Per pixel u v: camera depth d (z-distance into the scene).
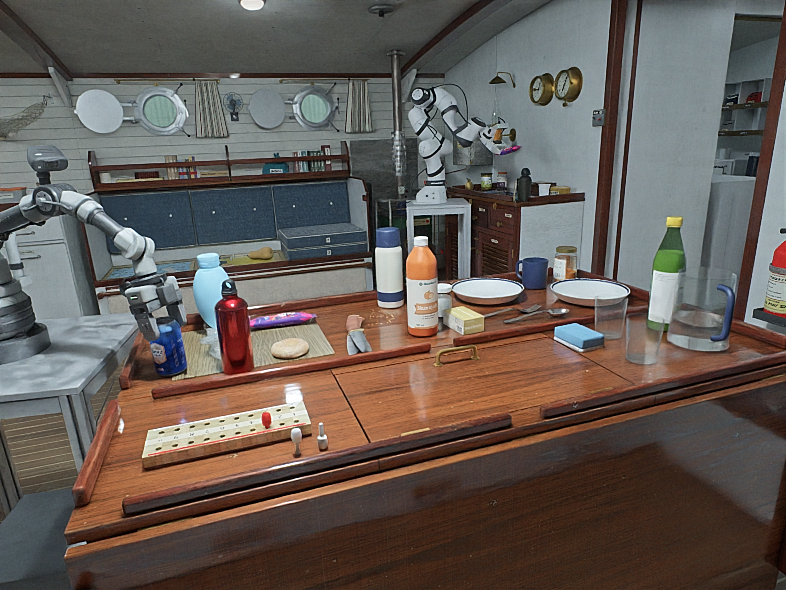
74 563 0.650
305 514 0.742
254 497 0.732
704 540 1.077
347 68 4.151
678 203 3.153
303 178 4.190
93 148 3.836
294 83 4.164
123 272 3.819
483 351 1.170
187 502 0.706
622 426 0.906
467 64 4.122
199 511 0.710
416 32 3.483
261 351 1.218
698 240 3.287
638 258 3.166
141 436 0.876
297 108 4.183
